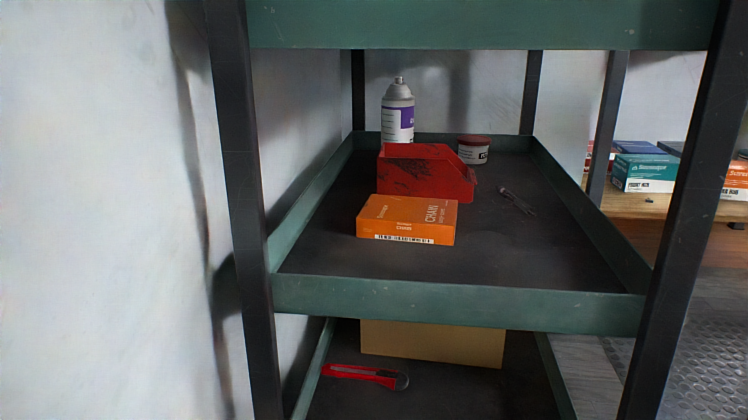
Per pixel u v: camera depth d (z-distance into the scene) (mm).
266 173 651
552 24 359
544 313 448
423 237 629
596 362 1068
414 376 826
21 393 264
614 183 1424
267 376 497
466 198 769
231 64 380
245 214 429
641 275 499
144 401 384
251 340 482
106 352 335
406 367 847
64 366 296
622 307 436
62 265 290
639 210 1234
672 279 402
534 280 541
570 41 362
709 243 1646
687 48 354
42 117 270
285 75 716
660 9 347
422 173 762
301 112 814
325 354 880
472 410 753
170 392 423
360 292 464
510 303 449
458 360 852
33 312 270
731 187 1295
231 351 557
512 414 745
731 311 1257
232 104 392
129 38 345
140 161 364
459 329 828
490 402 769
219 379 526
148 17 367
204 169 469
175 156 415
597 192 1210
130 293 359
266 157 648
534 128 1136
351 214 729
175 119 412
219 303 518
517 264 577
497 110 1131
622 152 1557
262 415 518
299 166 816
